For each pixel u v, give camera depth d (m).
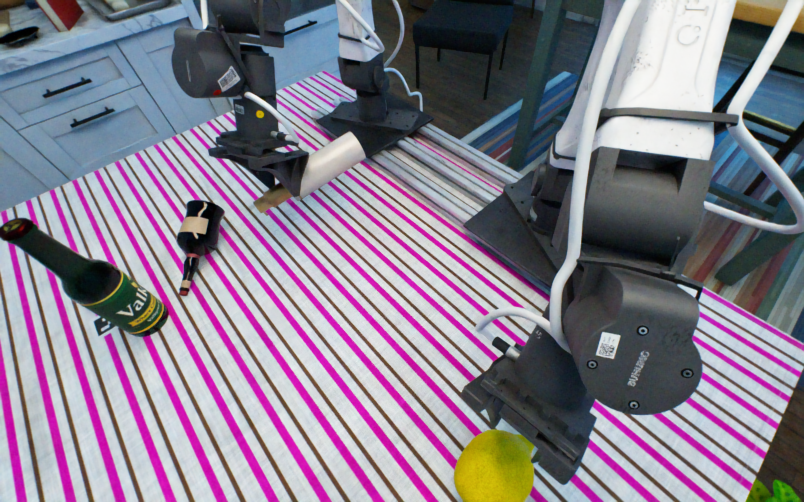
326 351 0.500
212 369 0.493
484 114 2.252
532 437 0.252
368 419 0.443
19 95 1.149
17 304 0.577
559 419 0.253
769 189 1.718
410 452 0.418
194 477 0.413
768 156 0.216
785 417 1.119
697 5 0.205
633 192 0.220
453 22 2.108
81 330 0.541
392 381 0.470
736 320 0.497
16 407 0.474
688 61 0.208
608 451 0.408
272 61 0.457
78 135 1.311
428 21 2.142
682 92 0.210
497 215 0.595
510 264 0.576
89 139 1.340
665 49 0.211
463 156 0.716
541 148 2.002
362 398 0.458
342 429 0.437
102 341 0.528
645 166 0.252
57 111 1.228
